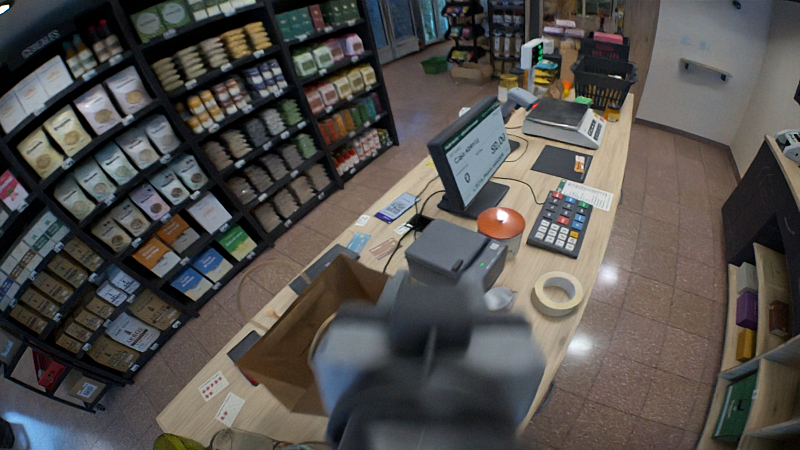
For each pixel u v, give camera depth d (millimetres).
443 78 4483
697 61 1975
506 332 129
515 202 959
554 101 1262
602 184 965
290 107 1934
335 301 539
